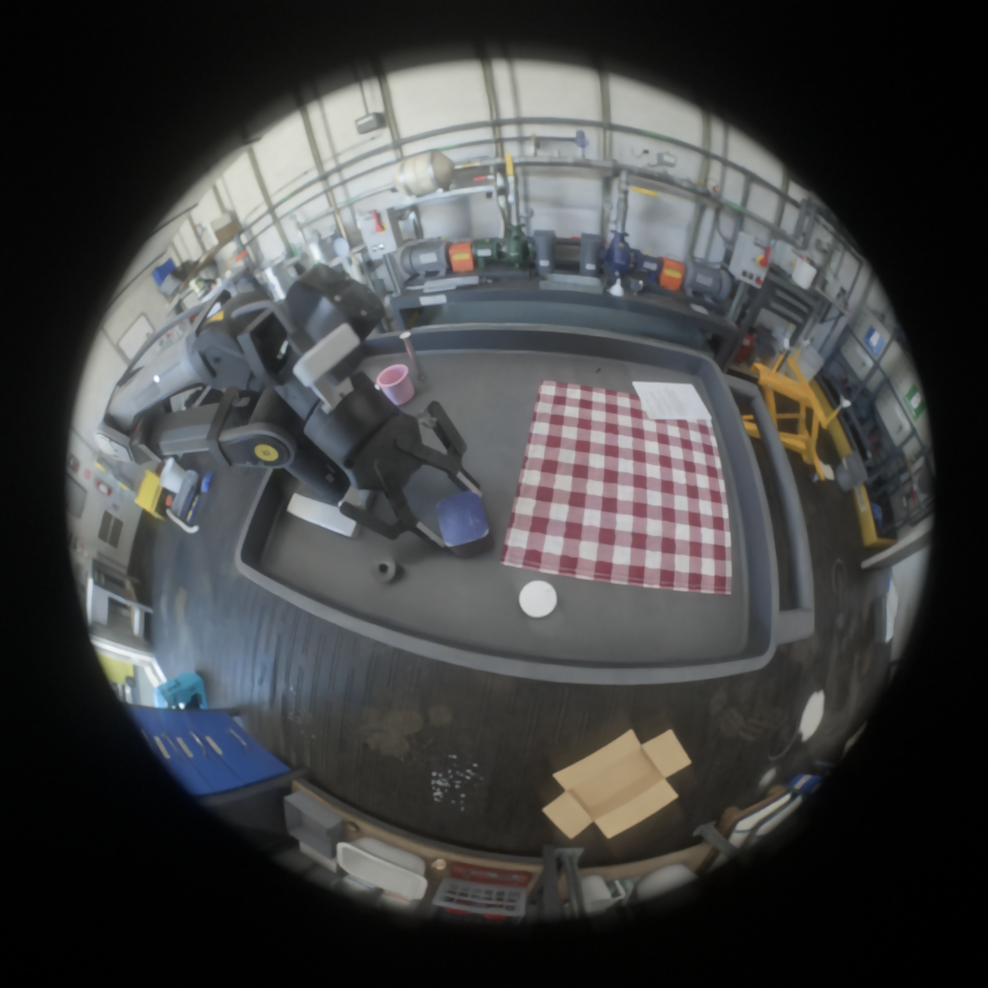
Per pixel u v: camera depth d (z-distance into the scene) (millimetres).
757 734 525
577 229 1274
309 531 315
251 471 1465
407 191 821
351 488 219
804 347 1171
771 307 794
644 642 226
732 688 688
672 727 676
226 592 1071
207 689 755
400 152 746
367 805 569
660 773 538
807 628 158
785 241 545
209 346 102
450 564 283
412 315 1945
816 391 1266
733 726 595
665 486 297
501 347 427
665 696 748
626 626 236
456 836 504
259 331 136
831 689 434
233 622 987
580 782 562
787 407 1305
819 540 866
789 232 506
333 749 711
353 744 734
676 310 1097
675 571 252
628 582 254
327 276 129
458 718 802
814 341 1116
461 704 828
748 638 198
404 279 1806
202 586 1091
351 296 144
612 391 371
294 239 1269
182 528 1338
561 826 440
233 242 1020
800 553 206
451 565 282
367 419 194
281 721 749
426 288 1315
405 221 1313
